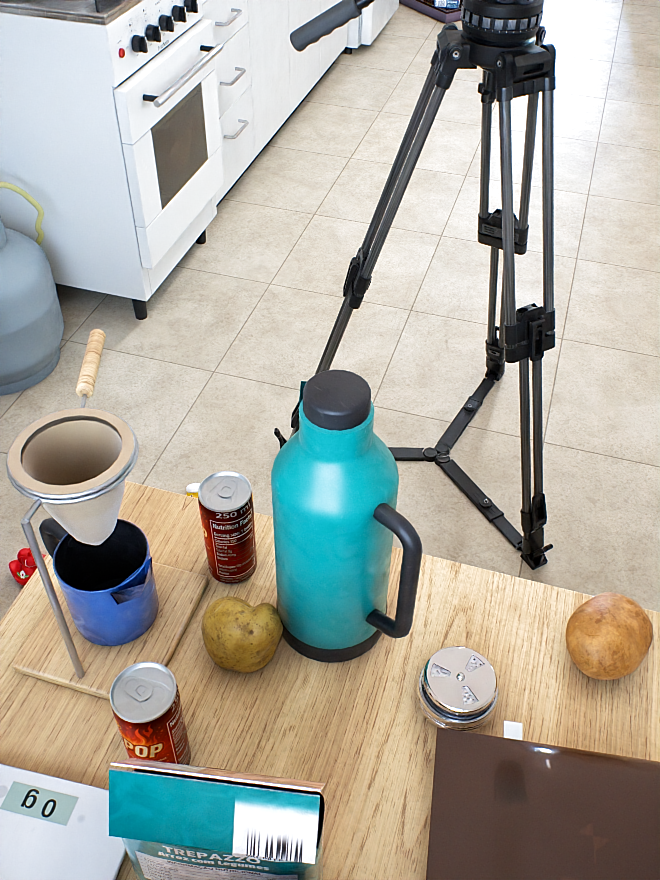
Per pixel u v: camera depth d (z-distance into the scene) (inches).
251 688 31.99
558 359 94.31
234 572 34.78
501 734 30.81
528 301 102.26
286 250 109.71
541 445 68.46
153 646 32.70
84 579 33.68
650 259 109.39
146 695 26.63
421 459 82.45
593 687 32.23
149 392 89.35
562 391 90.41
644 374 92.64
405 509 78.13
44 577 27.37
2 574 72.22
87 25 75.05
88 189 87.00
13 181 89.19
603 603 32.13
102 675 31.77
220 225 113.97
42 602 34.64
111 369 91.98
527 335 62.91
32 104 82.19
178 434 84.84
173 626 33.35
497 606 34.81
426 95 60.02
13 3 76.00
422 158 128.94
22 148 86.02
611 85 150.27
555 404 88.89
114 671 31.90
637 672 32.71
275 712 31.31
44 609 34.39
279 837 21.91
